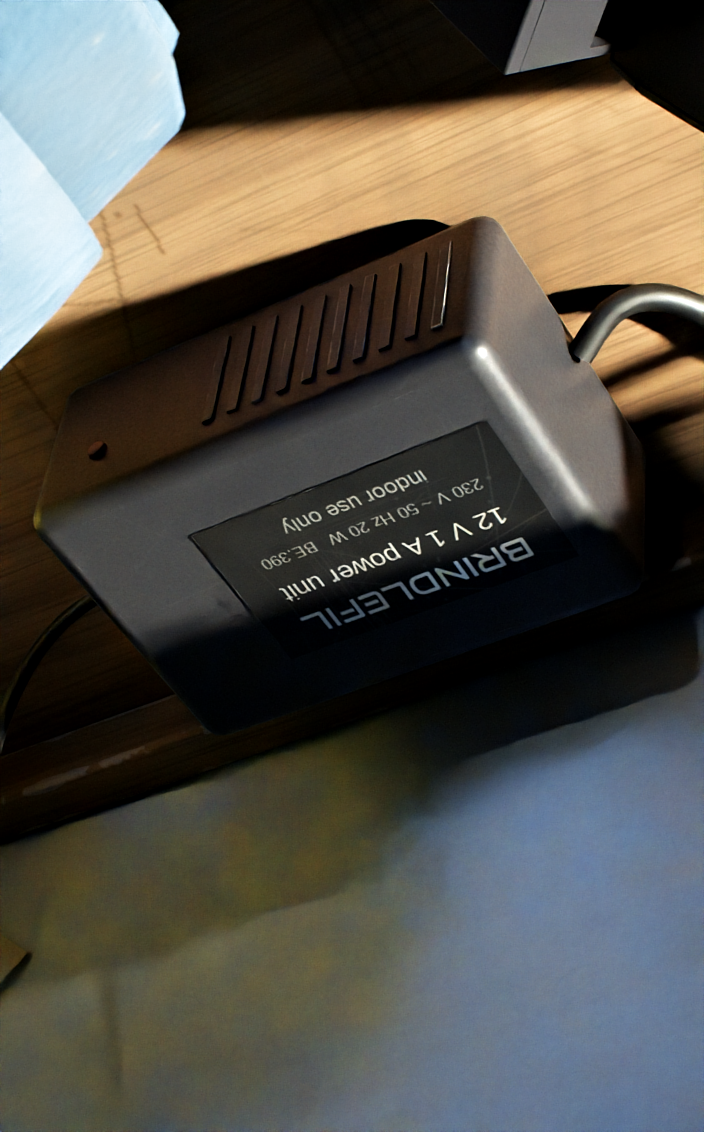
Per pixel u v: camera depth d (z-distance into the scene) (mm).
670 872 505
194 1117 530
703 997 478
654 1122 463
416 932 533
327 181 508
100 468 511
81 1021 572
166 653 533
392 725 588
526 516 496
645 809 522
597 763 540
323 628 523
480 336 473
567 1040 488
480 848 541
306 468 493
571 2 358
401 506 498
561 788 541
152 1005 563
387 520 500
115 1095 548
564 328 516
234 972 556
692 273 515
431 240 504
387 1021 519
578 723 553
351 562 509
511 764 555
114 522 508
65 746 626
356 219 514
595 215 508
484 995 509
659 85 383
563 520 497
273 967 550
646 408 541
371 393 480
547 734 556
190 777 616
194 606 523
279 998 542
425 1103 497
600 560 503
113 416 524
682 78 378
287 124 500
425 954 527
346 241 518
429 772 568
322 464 492
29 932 607
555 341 508
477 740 567
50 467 524
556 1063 486
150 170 510
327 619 521
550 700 563
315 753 596
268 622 524
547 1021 495
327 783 585
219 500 502
